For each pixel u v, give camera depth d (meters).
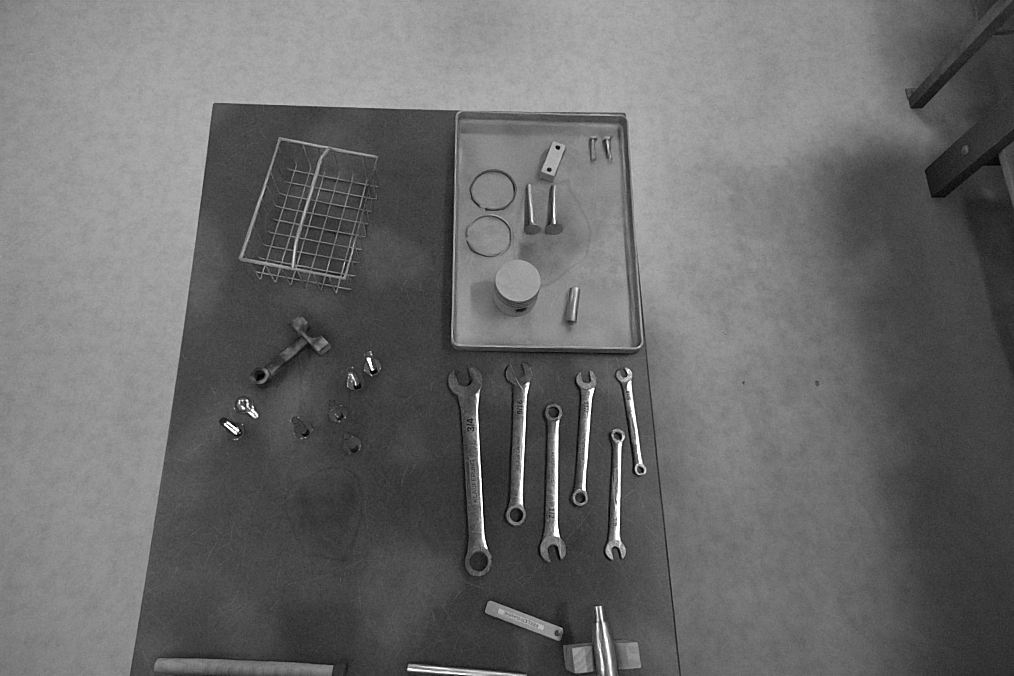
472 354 0.965
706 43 2.246
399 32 2.203
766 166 2.104
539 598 0.864
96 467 1.721
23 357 1.802
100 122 2.041
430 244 1.019
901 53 2.265
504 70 2.176
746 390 1.866
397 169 1.058
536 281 0.948
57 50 2.113
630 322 0.990
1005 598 1.725
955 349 1.935
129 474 1.719
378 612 0.850
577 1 2.278
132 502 1.697
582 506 0.902
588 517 0.899
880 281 1.993
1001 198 2.101
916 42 2.282
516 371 0.960
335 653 0.834
